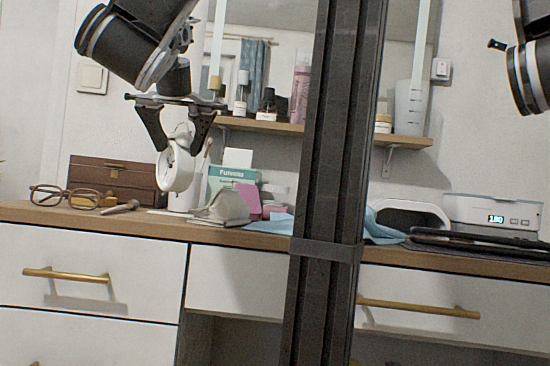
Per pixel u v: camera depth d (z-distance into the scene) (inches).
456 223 42.08
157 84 28.59
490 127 48.31
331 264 17.35
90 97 49.41
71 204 33.11
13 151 124.87
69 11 49.66
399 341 48.05
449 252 31.14
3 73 125.39
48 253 30.56
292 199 48.65
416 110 44.18
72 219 30.49
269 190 43.94
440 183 48.31
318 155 17.80
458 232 32.33
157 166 32.94
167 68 22.87
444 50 48.60
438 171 48.34
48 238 30.58
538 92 13.94
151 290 30.34
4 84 125.32
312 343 17.12
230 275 30.23
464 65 48.51
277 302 30.12
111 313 30.37
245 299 30.18
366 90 16.98
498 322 29.75
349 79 17.21
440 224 41.30
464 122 48.38
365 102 16.97
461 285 29.86
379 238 35.25
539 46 13.94
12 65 125.38
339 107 17.27
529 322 29.71
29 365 29.74
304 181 17.55
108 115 49.32
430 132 48.45
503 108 48.32
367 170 18.37
